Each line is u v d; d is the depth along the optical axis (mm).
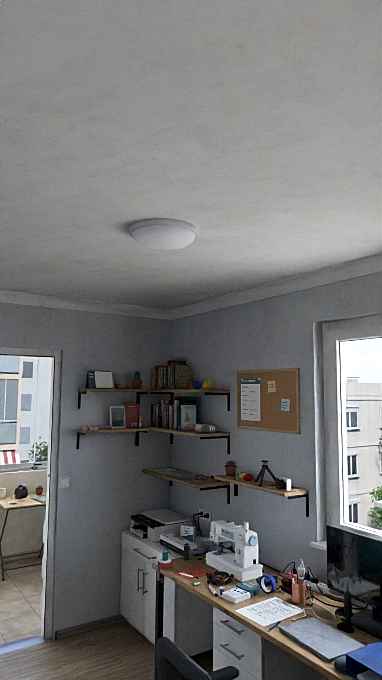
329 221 2128
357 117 1328
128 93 1230
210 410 3899
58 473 3806
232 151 1520
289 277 3144
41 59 1107
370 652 1976
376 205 1943
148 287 3493
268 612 2496
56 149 1518
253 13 968
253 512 3395
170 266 2908
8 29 1016
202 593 2728
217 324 3897
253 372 3475
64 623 3729
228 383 3727
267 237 2353
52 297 3823
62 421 3853
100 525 3950
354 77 1160
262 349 3429
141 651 3517
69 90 1220
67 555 3785
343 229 2229
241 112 1309
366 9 955
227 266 2897
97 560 3912
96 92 1227
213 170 1651
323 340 3074
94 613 3862
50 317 3871
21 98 1255
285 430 3166
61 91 1224
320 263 2812
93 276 3177
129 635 3747
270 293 3373
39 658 3413
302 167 1623
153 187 1792
